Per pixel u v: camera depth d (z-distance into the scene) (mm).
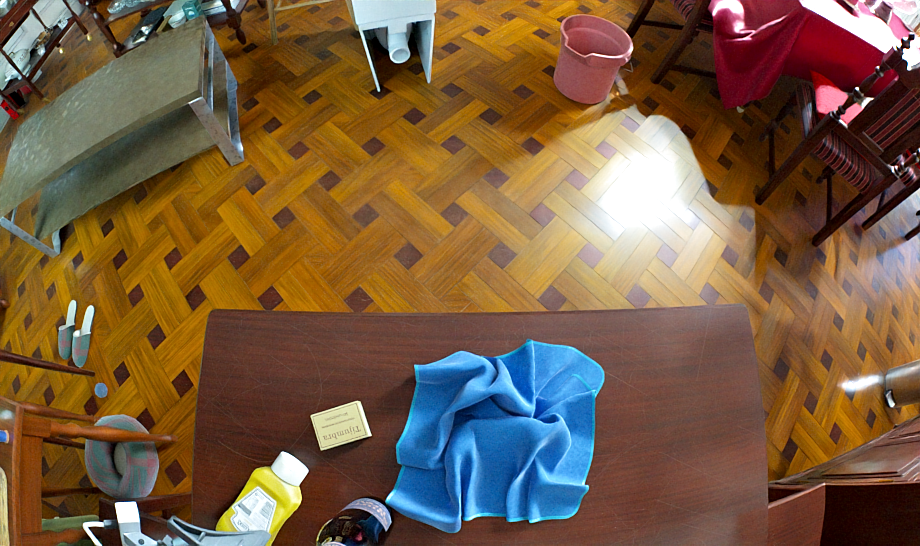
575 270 1351
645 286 1324
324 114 1647
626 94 1700
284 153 1567
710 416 466
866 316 1235
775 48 1186
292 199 1476
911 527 345
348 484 447
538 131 1593
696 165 1540
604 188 1483
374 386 496
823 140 1071
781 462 1038
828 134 1073
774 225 1424
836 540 571
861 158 1035
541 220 1428
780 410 1117
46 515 929
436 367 471
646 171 1519
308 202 1469
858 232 1416
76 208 1311
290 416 480
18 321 1266
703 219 1431
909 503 379
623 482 440
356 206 1457
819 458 1020
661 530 410
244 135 1618
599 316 528
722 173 1527
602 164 1529
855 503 553
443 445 440
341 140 1584
